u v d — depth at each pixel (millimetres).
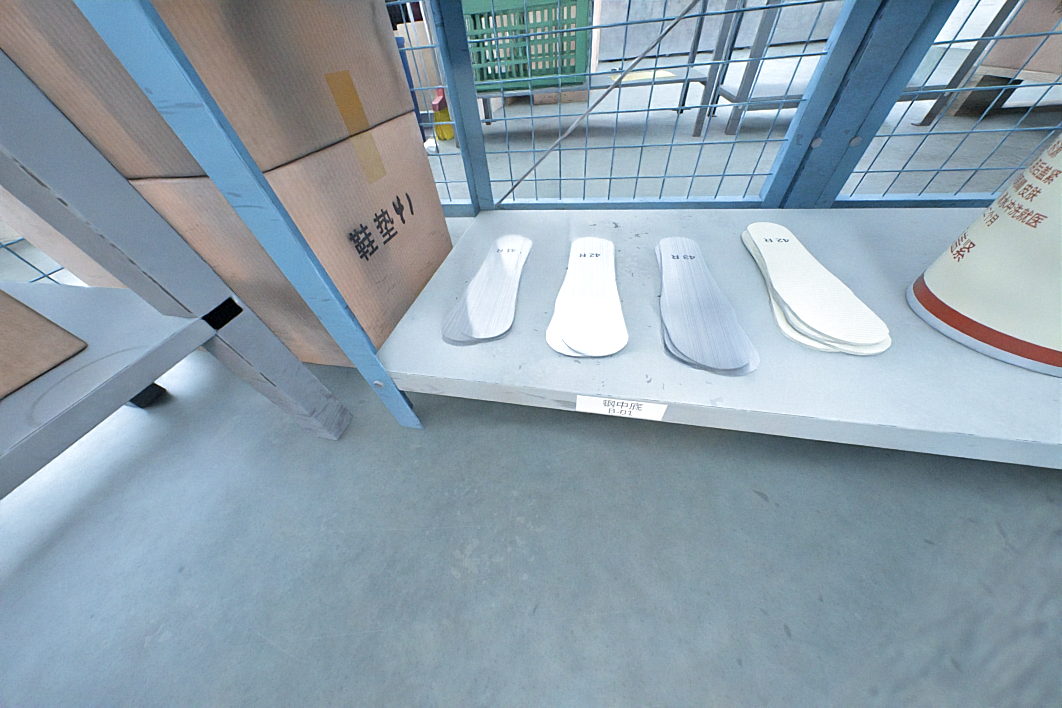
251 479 387
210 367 540
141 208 219
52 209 193
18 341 207
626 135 1422
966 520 297
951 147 983
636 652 253
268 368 316
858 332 298
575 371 311
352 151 387
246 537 340
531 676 249
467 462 379
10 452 177
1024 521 293
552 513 331
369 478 375
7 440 181
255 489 378
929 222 453
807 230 466
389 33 432
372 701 246
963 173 841
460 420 422
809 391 273
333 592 298
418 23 1682
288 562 319
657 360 312
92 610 304
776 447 361
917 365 283
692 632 259
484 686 247
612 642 258
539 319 372
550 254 479
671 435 382
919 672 233
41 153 178
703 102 1224
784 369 292
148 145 284
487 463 376
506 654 259
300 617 287
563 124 1700
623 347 321
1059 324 246
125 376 218
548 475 360
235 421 453
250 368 304
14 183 182
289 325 451
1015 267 256
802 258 392
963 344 294
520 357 331
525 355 332
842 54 409
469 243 528
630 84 1237
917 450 261
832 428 261
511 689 245
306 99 321
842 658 242
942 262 312
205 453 419
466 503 346
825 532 300
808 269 375
